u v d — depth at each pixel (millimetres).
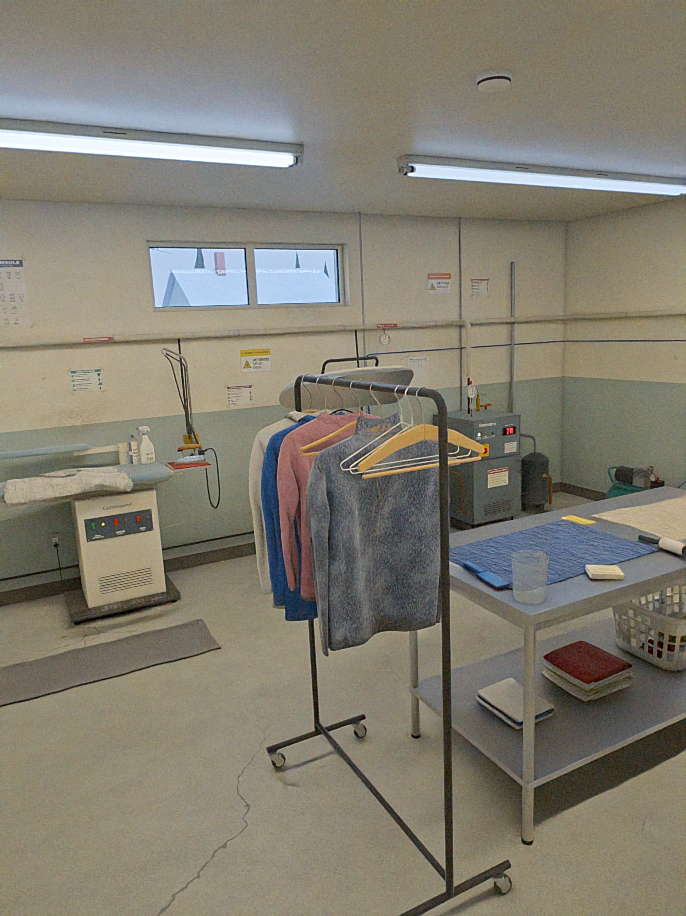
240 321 5005
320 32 2021
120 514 4241
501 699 2651
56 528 4632
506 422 5562
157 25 1926
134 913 2077
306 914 2045
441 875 1994
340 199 4691
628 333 5865
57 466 4571
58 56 2106
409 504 2083
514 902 2054
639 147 3608
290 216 5055
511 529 2893
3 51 2051
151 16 1870
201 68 2254
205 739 2949
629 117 3046
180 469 4404
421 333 5767
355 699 3210
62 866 2275
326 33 2030
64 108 2583
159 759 2825
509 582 2304
